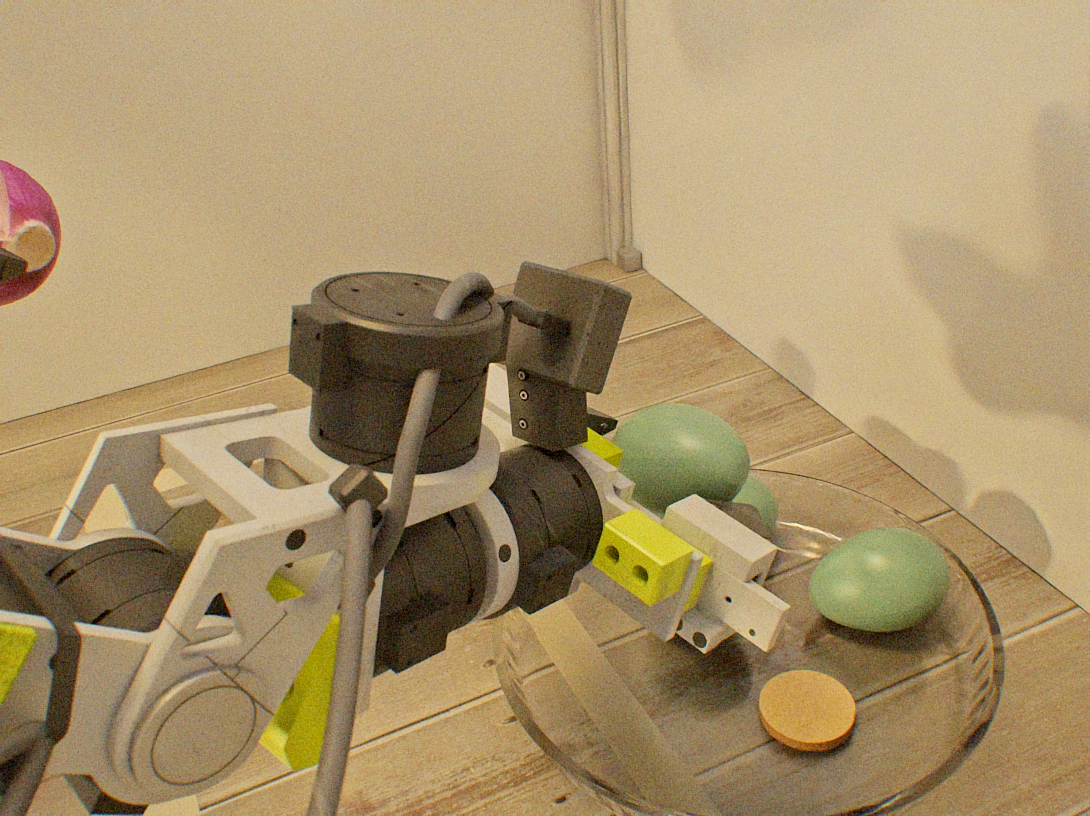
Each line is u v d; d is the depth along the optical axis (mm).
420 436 333
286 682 333
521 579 414
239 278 957
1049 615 664
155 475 360
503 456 443
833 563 643
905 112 683
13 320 894
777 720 597
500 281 1069
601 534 426
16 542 328
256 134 905
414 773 601
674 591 428
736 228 903
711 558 444
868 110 714
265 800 594
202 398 941
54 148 846
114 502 826
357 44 905
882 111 702
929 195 685
